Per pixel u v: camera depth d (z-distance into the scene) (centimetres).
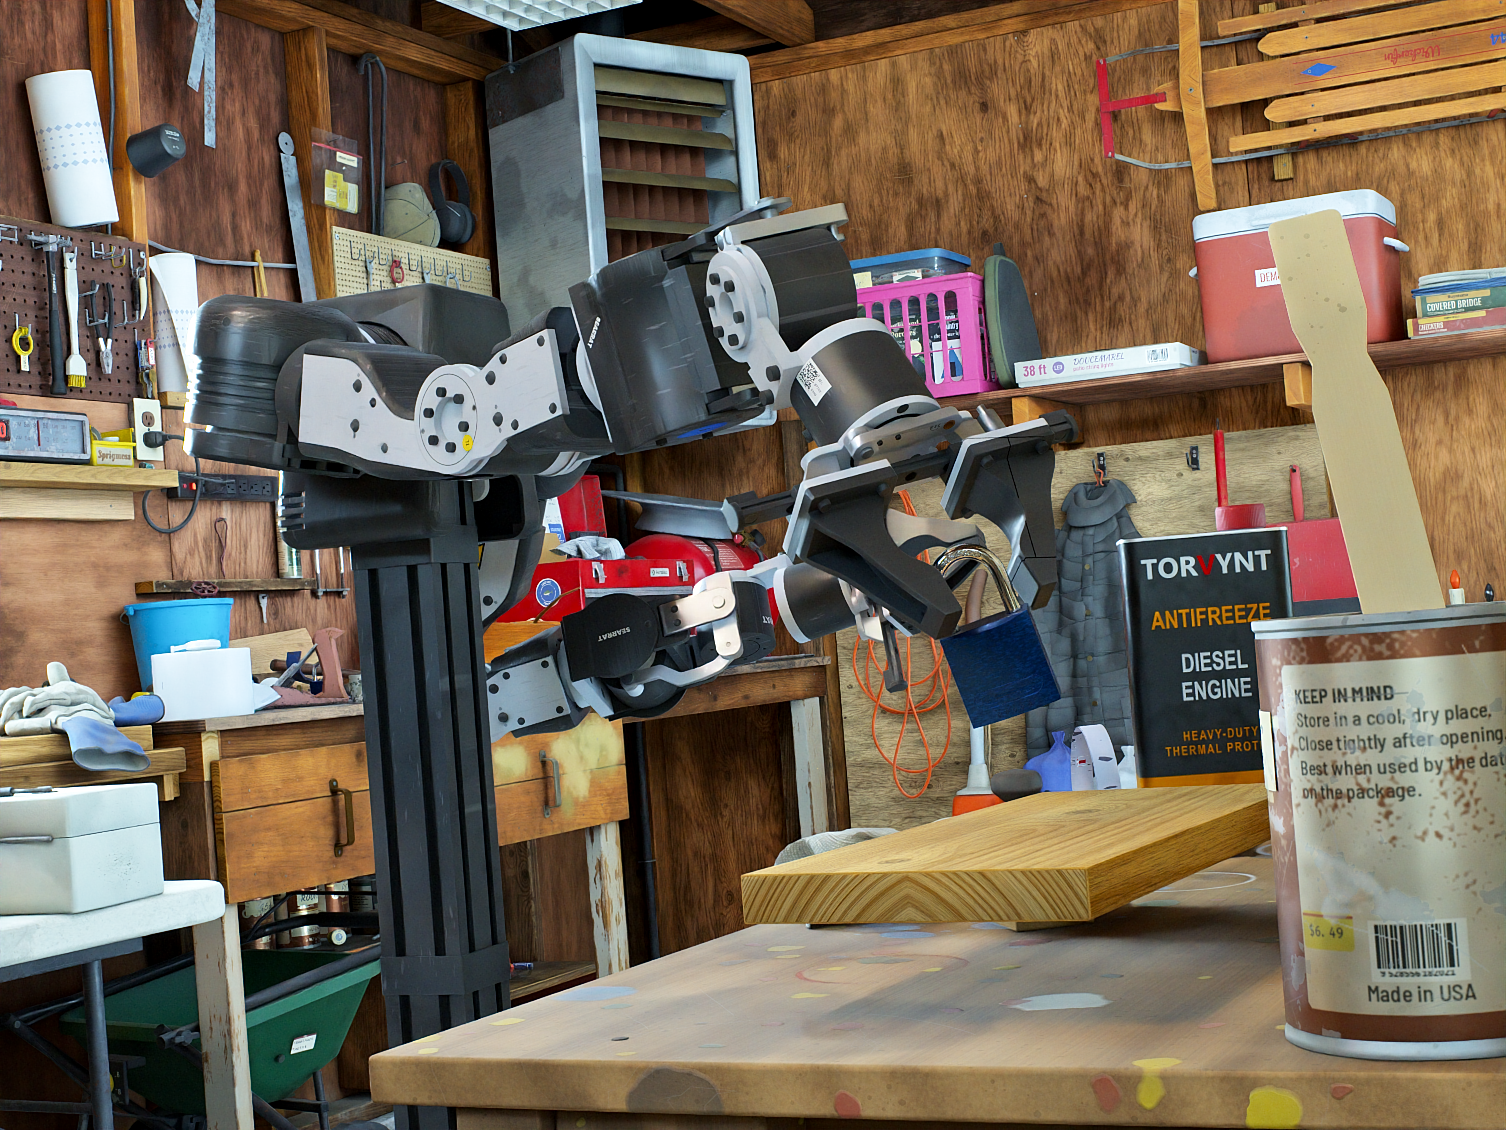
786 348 99.6
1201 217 473.5
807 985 92.7
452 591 145.3
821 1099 75.4
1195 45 483.1
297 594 448.5
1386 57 466.8
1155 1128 86.2
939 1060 74.5
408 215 499.3
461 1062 81.9
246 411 128.5
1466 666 68.0
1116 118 511.0
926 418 97.0
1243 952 92.1
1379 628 68.5
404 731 143.9
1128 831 88.7
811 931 109.5
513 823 407.1
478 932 144.5
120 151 416.9
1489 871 67.7
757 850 563.2
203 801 335.0
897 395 97.0
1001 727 522.6
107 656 397.6
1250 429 507.1
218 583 419.9
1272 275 465.3
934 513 530.1
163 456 415.7
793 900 83.0
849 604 156.5
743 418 109.5
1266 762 73.0
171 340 424.3
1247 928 98.7
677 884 573.5
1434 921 67.8
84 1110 275.2
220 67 455.8
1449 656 68.0
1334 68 471.7
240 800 338.9
